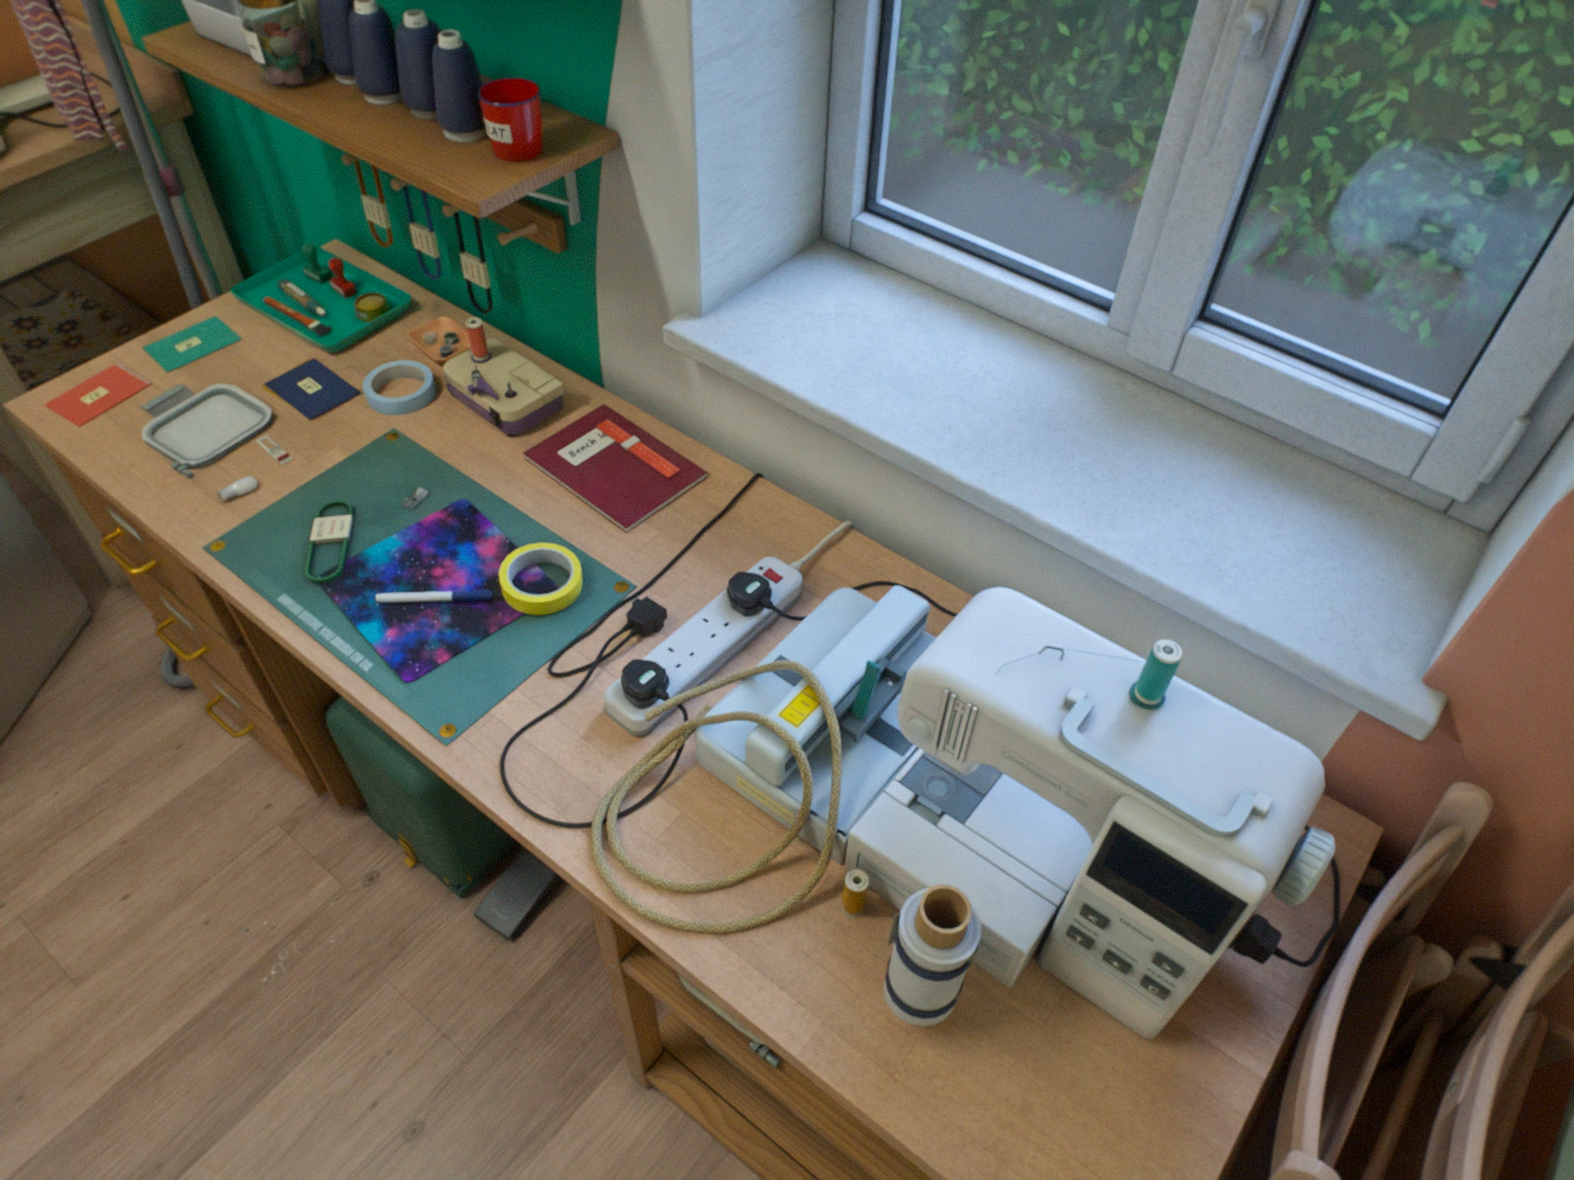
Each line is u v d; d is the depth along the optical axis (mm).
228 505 1428
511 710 1227
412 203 1680
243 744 2075
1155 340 1278
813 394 1311
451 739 1196
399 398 1545
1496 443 1099
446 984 1783
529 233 1503
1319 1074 892
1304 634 1083
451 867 1811
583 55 1260
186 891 1875
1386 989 1140
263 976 1782
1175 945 874
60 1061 1682
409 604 1318
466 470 1485
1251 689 1190
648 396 1587
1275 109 1079
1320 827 1155
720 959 1043
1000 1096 967
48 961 1786
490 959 1813
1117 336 1333
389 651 1270
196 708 2126
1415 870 1018
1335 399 1181
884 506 1399
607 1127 1646
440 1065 1698
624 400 1633
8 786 1999
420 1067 1695
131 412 1547
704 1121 1576
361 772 1768
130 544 1618
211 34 1427
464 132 1258
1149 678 872
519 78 1230
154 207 2005
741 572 1293
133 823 1958
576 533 1412
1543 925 1060
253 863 1914
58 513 2467
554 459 1490
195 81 1891
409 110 1320
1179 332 1252
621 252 1430
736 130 1281
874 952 1052
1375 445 1183
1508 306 1051
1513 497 1143
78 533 2229
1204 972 874
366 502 1435
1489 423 1092
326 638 1283
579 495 1451
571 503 1448
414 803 1658
